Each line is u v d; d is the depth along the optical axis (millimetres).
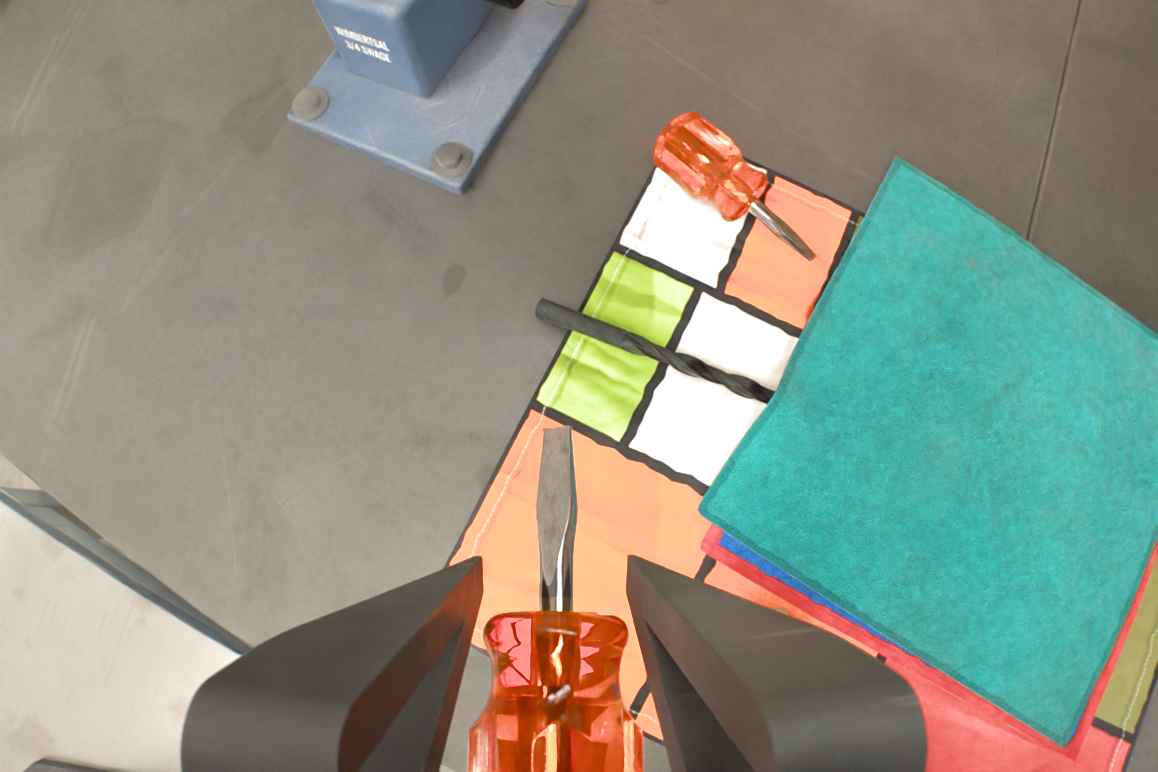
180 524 311
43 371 333
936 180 338
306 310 333
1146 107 346
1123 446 295
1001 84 351
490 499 307
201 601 302
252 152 357
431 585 114
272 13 381
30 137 371
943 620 282
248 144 358
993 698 272
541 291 331
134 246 347
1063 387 303
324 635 85
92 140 366
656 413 313
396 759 95
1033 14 364
